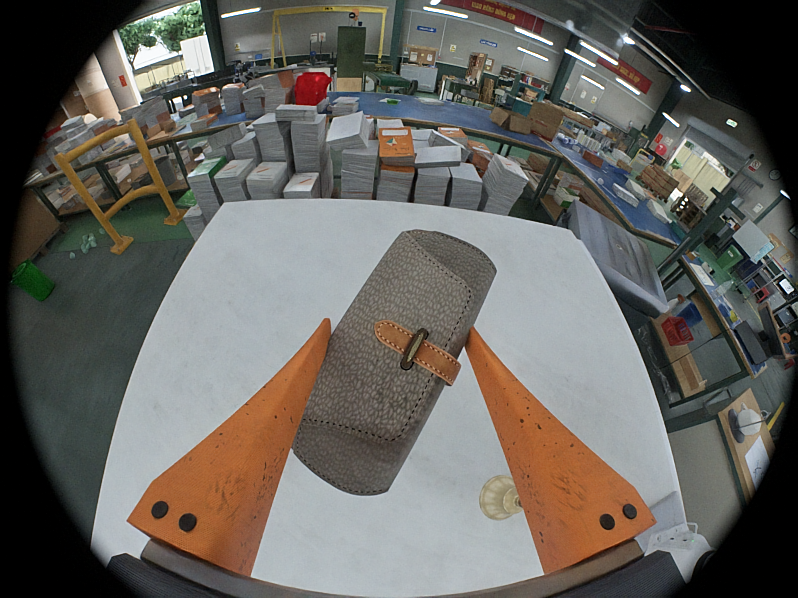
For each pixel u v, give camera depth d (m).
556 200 2.446
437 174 1.222
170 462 0.278
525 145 1.861
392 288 0.142
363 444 0.112
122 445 0.260
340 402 0.119
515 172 1.212
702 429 0.511
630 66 4.807
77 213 1.812
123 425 0.281
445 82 4.840
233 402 0.369
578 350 0.524
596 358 0.516
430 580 0.245
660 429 0.407
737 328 0.852
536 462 0.059
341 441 0.114
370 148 1.165
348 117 1.110
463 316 0.135
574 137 3.653
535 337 0.531
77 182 0.916
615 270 0.902
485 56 3.561
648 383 0.489
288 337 0.460
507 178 1.233
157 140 1.401
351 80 3.879
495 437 0.397
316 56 5.518
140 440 0.279
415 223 0.706
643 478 0.338
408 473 0.350
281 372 0.088
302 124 1.171
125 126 0.997
